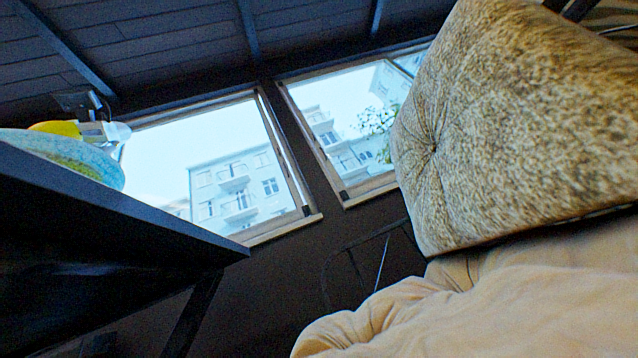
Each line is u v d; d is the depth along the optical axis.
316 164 1.240
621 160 0.178
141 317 0.827
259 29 1.797
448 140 0.388
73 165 0.303
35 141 0.275
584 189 0.197
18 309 0.311
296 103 1.716
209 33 1.681
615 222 0.200
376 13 1.983
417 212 0.486
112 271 0.276
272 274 0.896
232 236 1.109
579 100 0.210
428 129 0.455
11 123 1.645
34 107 1.635
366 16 2.070
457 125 0.361
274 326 0.788
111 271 0.275
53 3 1.254
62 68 1.511
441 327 0.161
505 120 0.276
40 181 0.160
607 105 0.194
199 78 1.906
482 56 0.311
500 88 0.282
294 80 1.919
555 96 0.227
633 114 0.180
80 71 1.488
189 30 1.615
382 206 1.057
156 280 0.448
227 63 1.925
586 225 0.229
